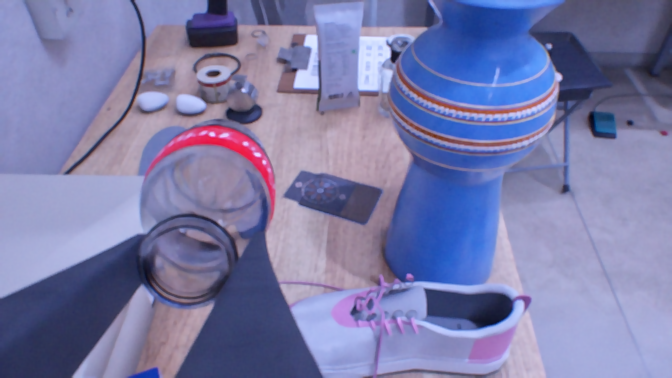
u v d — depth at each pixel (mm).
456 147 461
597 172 2008
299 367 81
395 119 497
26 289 116
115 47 1011
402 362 534
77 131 880
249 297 108
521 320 595
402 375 547
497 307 544
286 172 787
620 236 1766
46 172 794
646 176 1989
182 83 977
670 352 1449
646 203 1881
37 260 519
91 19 916
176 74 1001
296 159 810
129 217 562
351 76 853
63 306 112
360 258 664
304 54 1029
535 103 446
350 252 671
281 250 674
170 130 862
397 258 626
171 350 571
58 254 524
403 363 535
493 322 562
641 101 2363
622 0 2362
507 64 438
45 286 117
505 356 538
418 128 471
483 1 387
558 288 1611
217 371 80
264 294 109
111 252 141
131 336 539
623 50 2524
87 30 904
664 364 1423
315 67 1003
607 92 2421
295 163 803
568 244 1742
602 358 1437
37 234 545
